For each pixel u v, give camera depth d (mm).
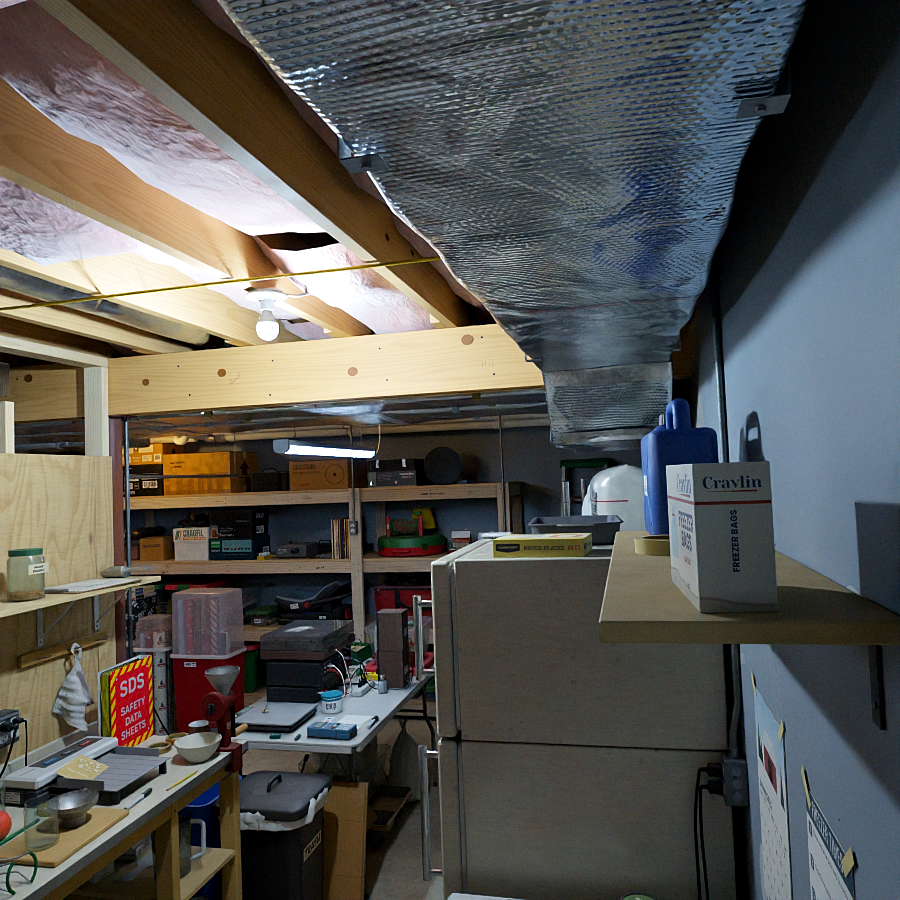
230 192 1535
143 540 6213
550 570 1766
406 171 745
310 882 2857
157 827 2235
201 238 1765
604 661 1728
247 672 5934
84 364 2875
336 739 3132
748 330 1312
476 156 717
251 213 1667
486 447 6116
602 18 511
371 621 5951
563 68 571
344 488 5767
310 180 1423
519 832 1759
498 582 1794
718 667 1669
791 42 544
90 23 841
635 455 5833
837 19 714
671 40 539
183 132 1265
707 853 1660
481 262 1050
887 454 643
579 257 1042
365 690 3801
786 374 1025
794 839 1125
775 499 1148
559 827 1738
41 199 1387
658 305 1375
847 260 726
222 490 6003
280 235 2183
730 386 1570
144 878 2471
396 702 3628
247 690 5941
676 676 1690
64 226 1467
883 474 655
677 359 2455
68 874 1834
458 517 6149
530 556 1805
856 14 659
